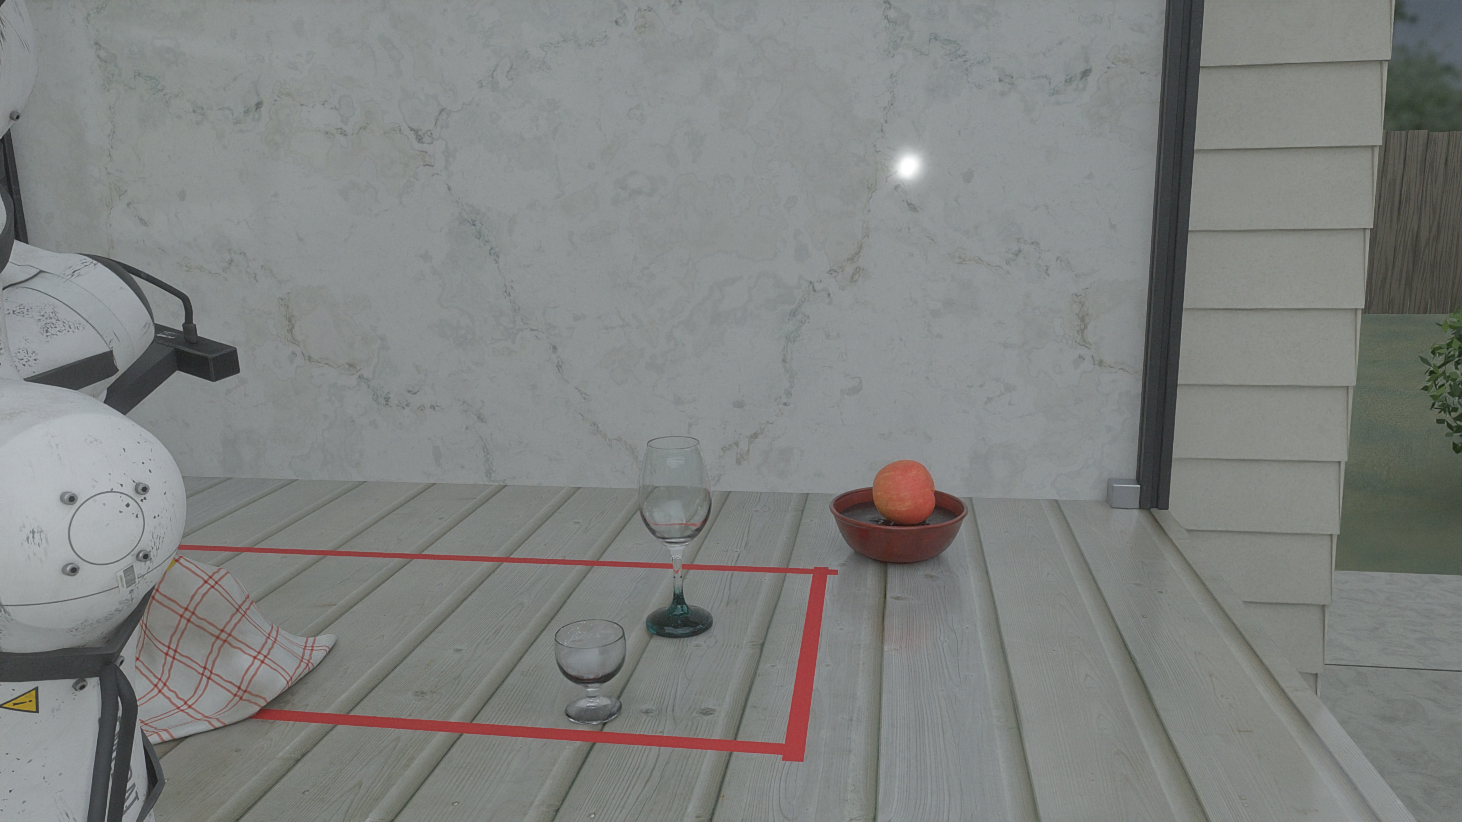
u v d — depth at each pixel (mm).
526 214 1613
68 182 1730
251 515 1586
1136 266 1483
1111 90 1438
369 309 1690
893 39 1470
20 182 1744
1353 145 1444
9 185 1732
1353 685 2503
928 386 1568
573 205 1598
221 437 1786
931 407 1575
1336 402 1528
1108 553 1346
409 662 1083
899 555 1298
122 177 1711
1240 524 1584
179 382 1777
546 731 940
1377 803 803
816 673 1039
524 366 1668
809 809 815
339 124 1631
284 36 1614
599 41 1538
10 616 424
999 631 1124
